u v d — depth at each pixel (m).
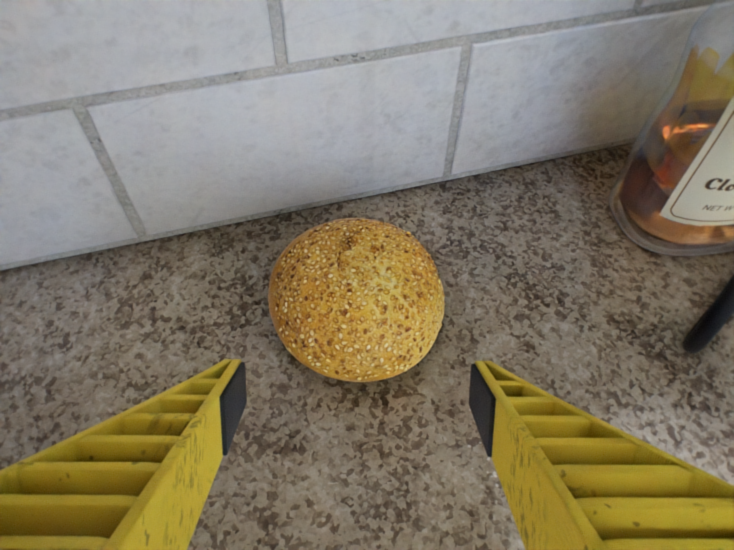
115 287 0.248
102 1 0.175
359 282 0.204
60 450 0.092
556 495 0.080
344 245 0.218
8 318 0.239
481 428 0.125
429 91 0.238
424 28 0.213
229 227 0.270
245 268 0.255
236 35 0.196
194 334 0.234
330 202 0.277
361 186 0.272
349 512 0.191
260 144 0.235
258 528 0.188
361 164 0.260
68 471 0.085
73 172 0.222
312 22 0.200
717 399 0.215
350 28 0.205
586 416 0.106
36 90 0.192
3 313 0.241
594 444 0.095
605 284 0.248
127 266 0.256
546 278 0.250
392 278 0.208
